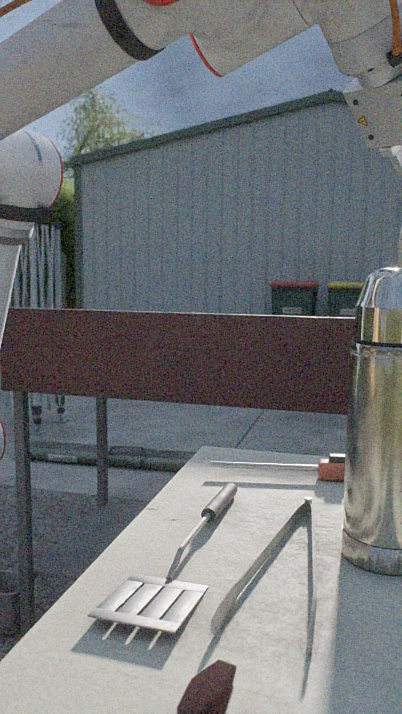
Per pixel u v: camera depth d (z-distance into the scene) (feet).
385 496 2.035
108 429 13.356
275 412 15.082
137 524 2.463
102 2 1.716
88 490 9.729
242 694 1.490
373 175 23.205
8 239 2.724
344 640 1.711
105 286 26.535
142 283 26.171
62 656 1.628
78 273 26.768
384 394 1.994
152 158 25.318
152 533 2.381
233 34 1.848
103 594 1.936
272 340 4.665
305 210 24.023
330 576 2.064
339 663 1.611
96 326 5.025
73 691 1.494
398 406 1.984
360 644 1.693
